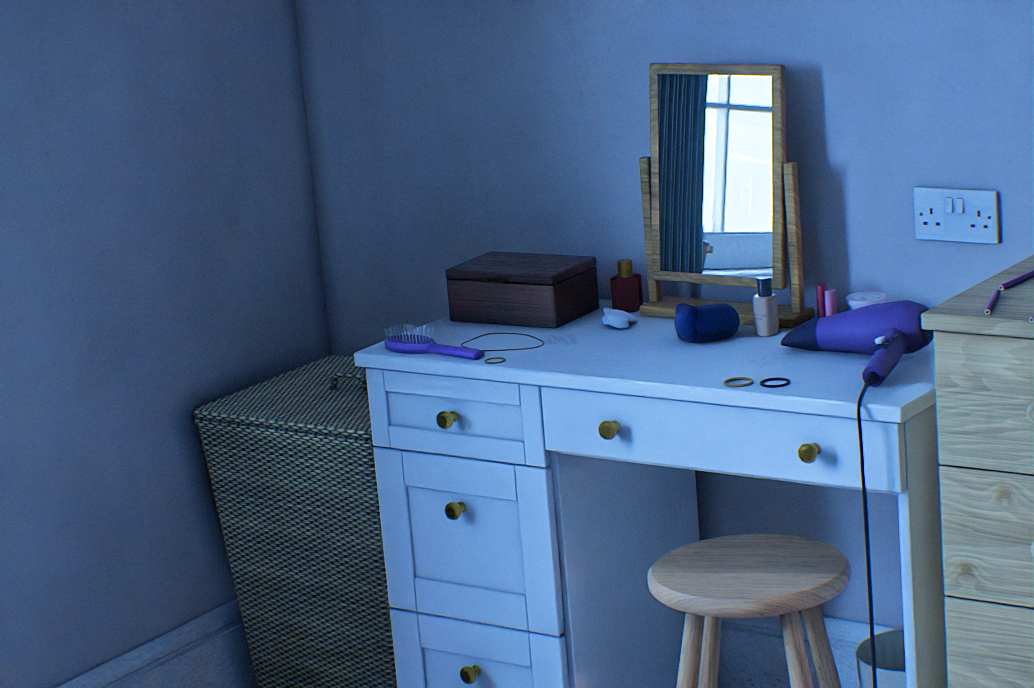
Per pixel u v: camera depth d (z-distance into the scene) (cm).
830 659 406.7
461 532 422.4
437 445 419.8
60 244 430.1
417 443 422.3
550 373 401.0
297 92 477.5
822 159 417.5
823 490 433.4
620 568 426.6
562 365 404.6
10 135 418.8
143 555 452.7
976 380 356.0
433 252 470.4
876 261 416.4
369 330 484.4
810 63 414.4
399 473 426.3
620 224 444.3
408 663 435.9
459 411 416.1
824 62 412.8
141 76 443.0
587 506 416.8
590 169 445.1
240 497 456.0
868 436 371.0
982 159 400.6
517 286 430.6
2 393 421.7
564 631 416.0
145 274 447.6
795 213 413.4
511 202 457.0
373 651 448.9
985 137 399.4
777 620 443.9
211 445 456.0
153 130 446.5
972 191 402.1
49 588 434.1
